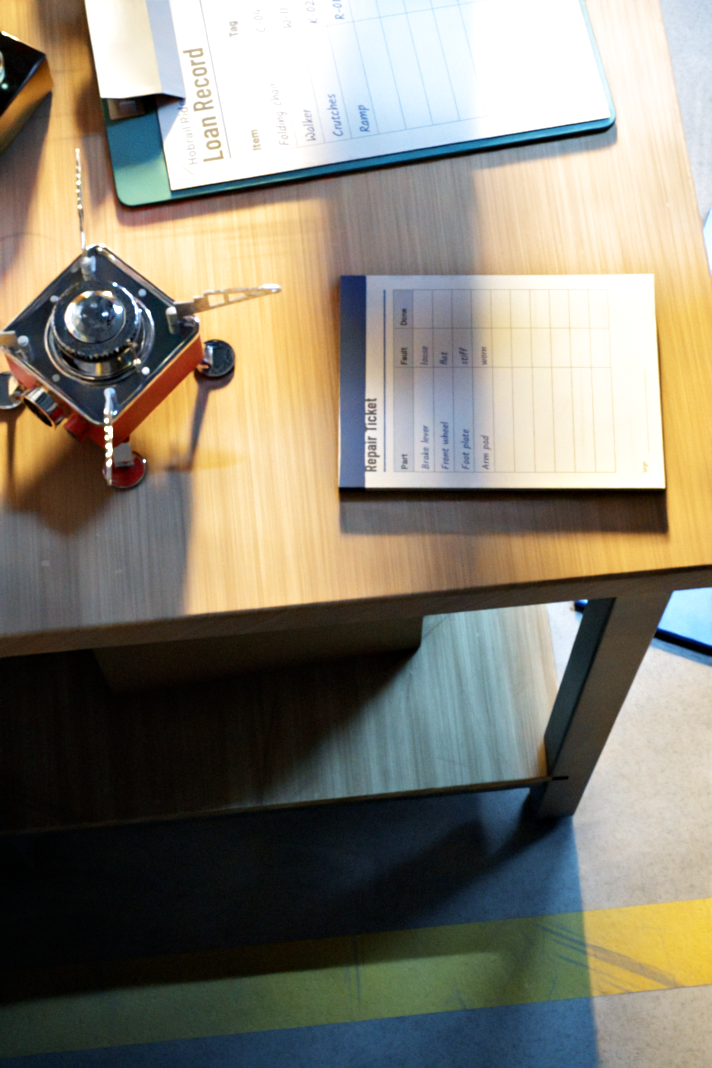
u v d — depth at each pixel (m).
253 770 1.696
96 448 1.140
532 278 1.171
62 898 1.844
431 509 1.125
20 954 1.825
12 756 1.701
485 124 1.212
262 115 1.215
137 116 1.217
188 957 1.823
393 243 1.188
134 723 1.711
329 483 1.131
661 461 1.128
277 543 1.118
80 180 1.114
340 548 1.116
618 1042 1.794
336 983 1.814
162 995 1.811
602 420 1.137
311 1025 1.800
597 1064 1.787
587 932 1.830
